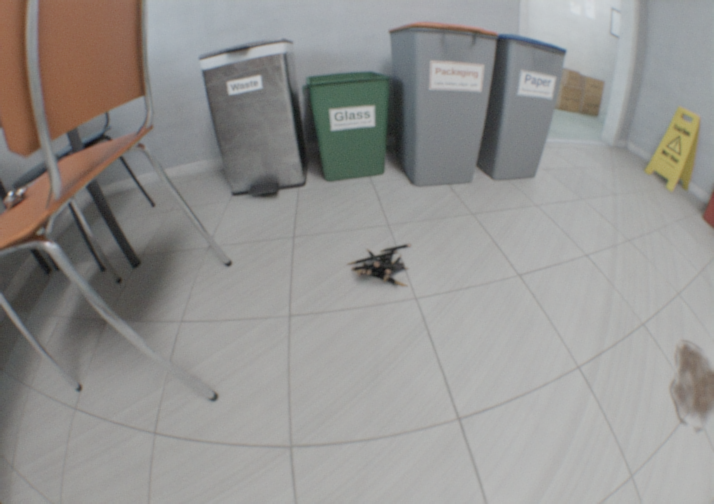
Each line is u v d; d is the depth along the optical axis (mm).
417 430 383
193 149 1244
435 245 785
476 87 832
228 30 943
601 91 2528
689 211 856
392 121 1358
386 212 933
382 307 616
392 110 1322
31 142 133
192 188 1181
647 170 1236
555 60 780
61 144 892
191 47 942
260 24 962
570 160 1329
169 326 552
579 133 1859
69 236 890
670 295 494
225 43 976
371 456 347
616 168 1274
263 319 590
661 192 1031
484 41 728
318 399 438
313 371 487
